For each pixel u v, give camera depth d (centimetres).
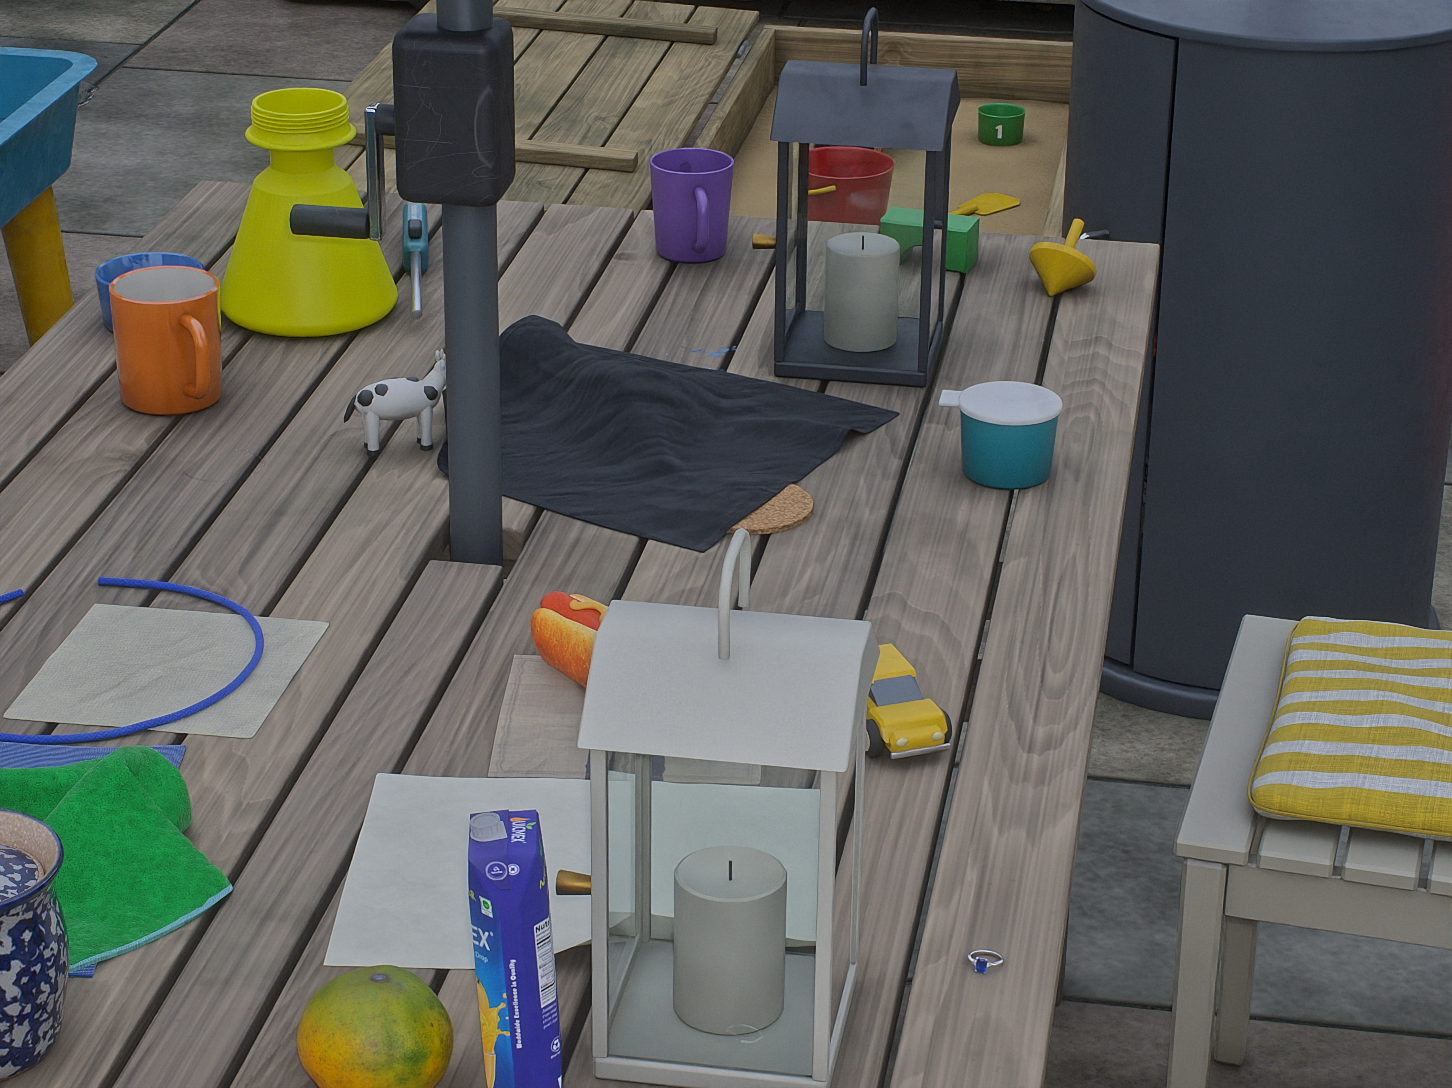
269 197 263.6
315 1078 164.0
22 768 189.2
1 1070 166.7
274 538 229.6
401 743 201.9
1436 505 368.2
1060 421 251.2
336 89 585.0
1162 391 353.4
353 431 247.7
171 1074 168.4
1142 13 340.2
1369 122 337.1
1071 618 219.3
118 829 185.3
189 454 243.3
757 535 231.1
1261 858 247.8
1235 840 249.1
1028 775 199.0
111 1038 171.4
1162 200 345.2
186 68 596.0
